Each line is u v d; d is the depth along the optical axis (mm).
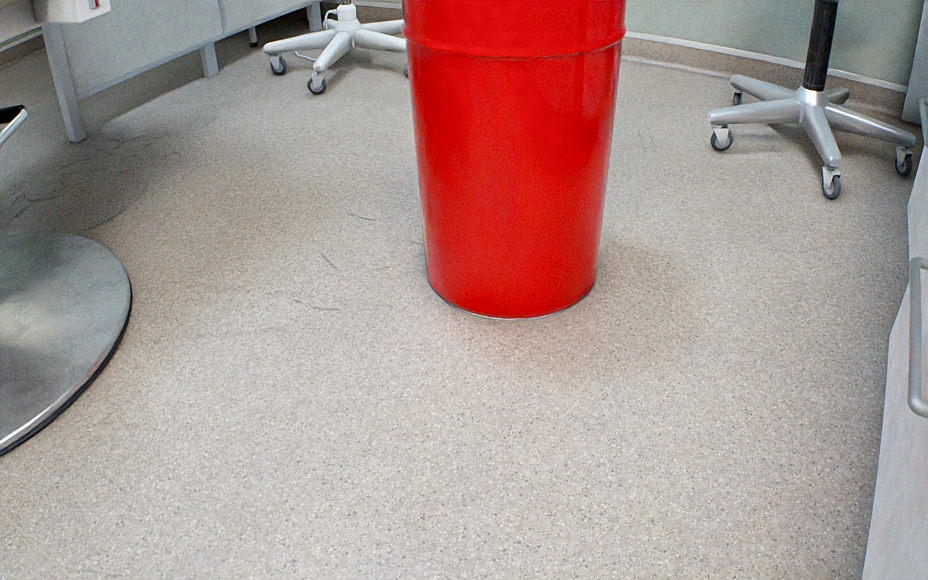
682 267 1130
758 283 1086
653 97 1761
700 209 1284
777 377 909
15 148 1701
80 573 687
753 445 814
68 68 1602
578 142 894
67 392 900
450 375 943
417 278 1130
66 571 687
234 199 1378
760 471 781
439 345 994
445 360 968
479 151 891
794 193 1329
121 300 1071
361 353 985
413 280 1126
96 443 848
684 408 873
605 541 719
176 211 1349
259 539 733
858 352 939
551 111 853
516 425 864
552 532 733
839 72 1719
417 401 905
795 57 1769
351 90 1863
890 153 1488
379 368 959
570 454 822
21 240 1234
